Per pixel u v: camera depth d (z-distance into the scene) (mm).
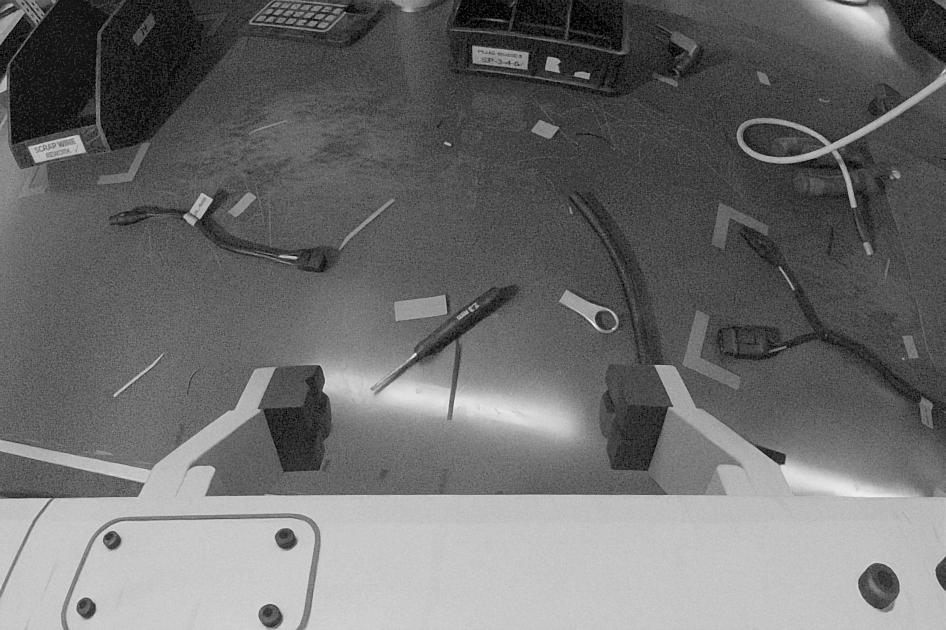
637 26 392
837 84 377
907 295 361
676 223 376
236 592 61
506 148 388
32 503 74
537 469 371
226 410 386
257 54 412
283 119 402
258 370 108
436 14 403
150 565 64
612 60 334
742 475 81
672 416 95
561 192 383
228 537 67
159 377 392
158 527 68
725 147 378
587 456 370
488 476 373
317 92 402
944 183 361
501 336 378
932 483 351
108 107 353
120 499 74
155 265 399
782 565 60
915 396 348
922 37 357
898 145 369
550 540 65
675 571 61
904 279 362
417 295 383
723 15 389
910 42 377
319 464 112
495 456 373
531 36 330
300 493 379
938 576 56
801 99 378
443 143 391
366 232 389
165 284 397
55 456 394
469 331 379
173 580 62
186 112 411
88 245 406
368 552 64
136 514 70
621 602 59
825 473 358
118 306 399
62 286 405
